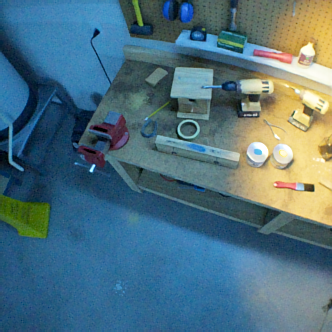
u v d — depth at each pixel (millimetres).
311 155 1152
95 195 2204
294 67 1004
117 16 1244
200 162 1219
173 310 1794
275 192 1119
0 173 2047
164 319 1776
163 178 1930
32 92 2034
